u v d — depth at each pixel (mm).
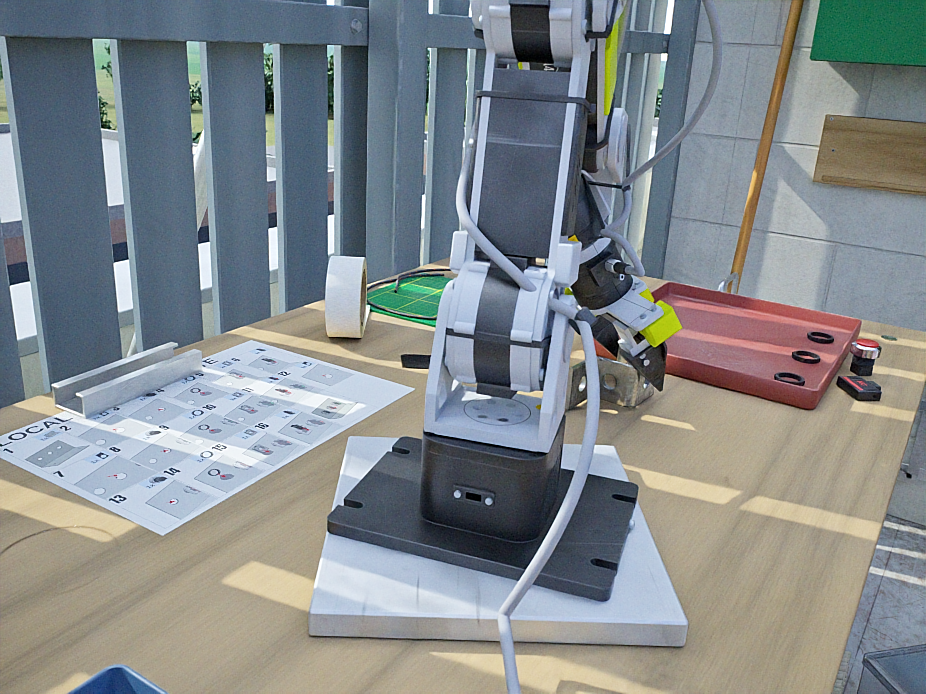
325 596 463
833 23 1772
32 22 763
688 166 2200
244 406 727
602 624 456
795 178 2062
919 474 2081
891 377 870
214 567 512
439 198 1450
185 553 524
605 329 813
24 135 810
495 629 456
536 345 475
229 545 534
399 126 1162
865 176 1956
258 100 1052
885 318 2033
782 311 1028
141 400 729
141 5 851
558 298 526
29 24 761
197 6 908
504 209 497
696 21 2084
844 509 613
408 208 1222
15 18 749
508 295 481
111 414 700
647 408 766
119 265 2221
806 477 657
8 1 741
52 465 617
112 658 435
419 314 979
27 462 619
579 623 456
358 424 706
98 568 505
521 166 491
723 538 569
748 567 539
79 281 896
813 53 1807
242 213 1072
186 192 990
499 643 460
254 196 1083
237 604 480
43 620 460
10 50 782
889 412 784
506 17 460
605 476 606
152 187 948
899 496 2122
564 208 489
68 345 903
